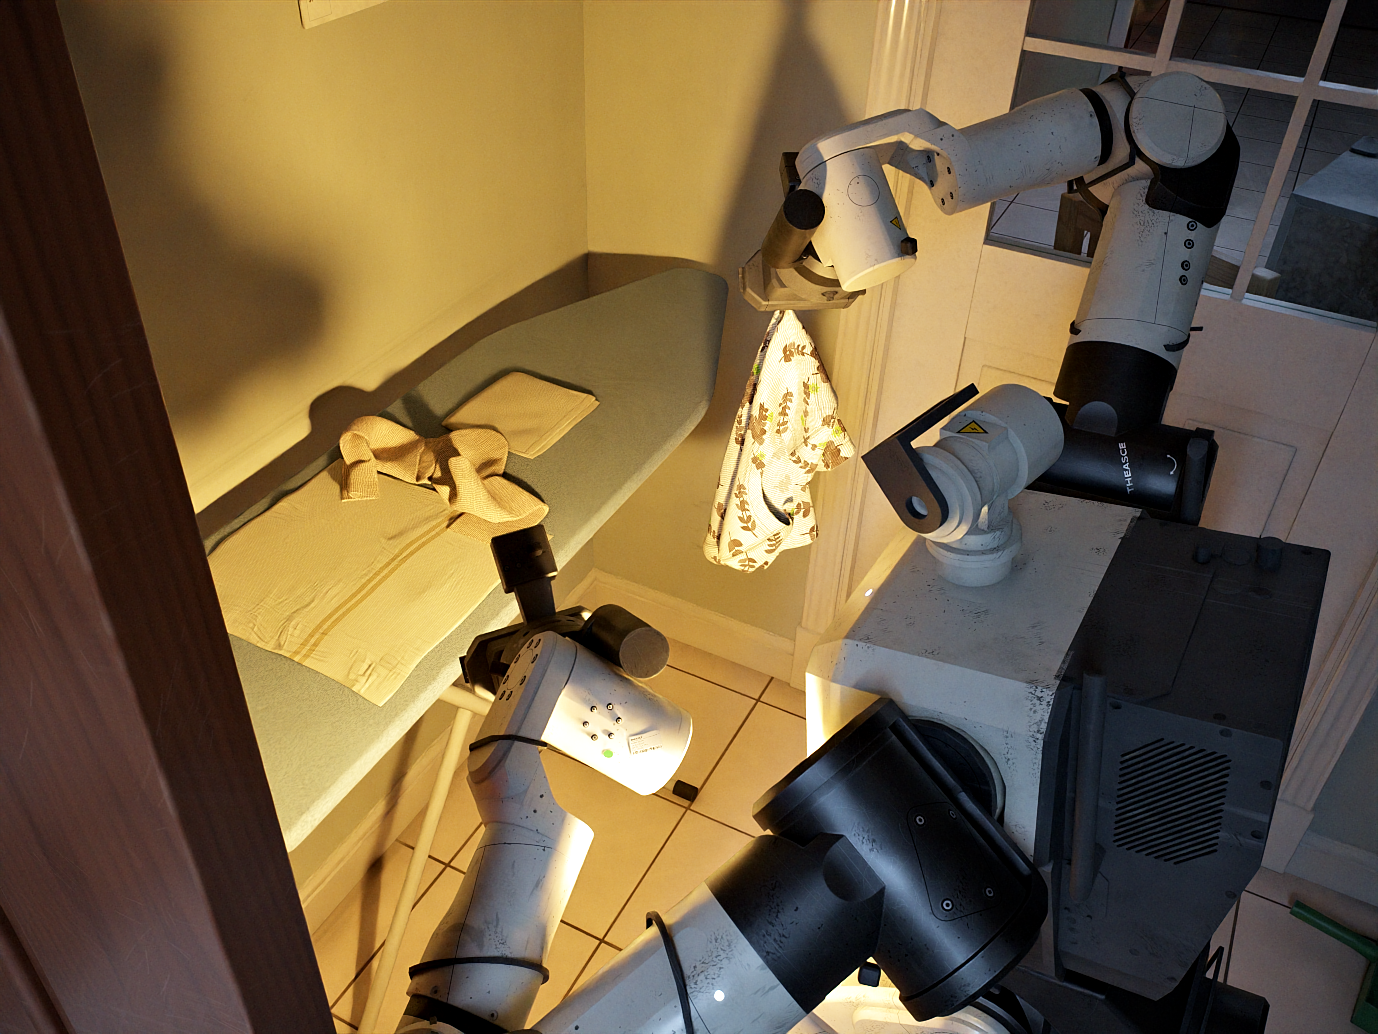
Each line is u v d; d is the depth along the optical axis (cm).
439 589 133.2
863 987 103.0
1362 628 181.8
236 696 35.1
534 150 187.8
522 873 71.7
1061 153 97.6
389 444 154.7
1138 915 77.8
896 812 64.2
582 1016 63.2
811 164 97.1
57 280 25.4
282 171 141.2
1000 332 188.5
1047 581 79.6
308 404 158.1
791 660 242.8
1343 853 205.7
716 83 184.3
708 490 230.3
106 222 26.1
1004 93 168.8
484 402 162.9
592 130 199.1
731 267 200.9
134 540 29.6
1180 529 82.7
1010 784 72.7
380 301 165.0
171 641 31.8
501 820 73.6
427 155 164.5
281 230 144.0
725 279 202.7
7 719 35.1
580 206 205.9
